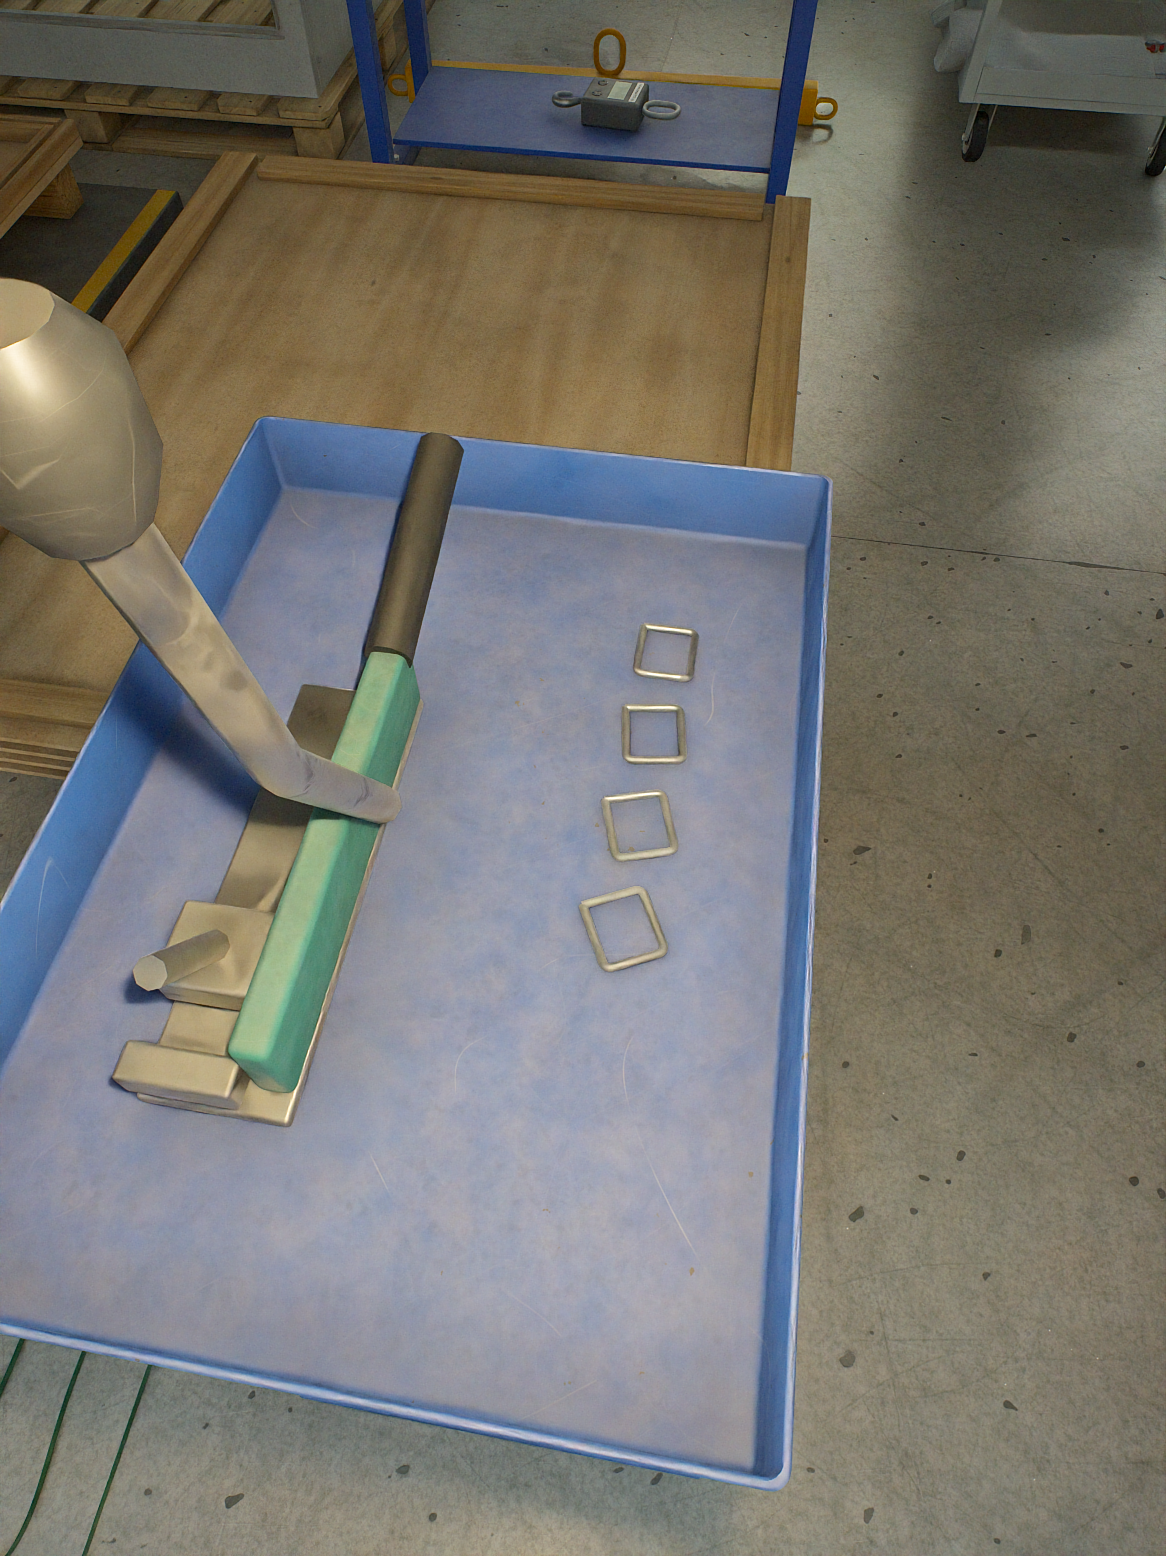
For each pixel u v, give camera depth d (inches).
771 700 19.08
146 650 17.70
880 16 109.98
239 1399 39.90
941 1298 41.69
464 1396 12.96
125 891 16.96
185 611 8.40
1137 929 50.69
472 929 16.54
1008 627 61.72
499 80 92.59
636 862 17.20
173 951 13.38
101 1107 15.00
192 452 63.41
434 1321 13.43
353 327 70.59
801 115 95.88
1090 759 56.35
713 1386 13.00
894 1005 48.60
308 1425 39.42
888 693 58.99
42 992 15.96
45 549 7.02
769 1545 37.27
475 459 20.84
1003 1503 37.92
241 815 17.76
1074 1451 38.79
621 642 19.89
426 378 67.38
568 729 18.74
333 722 18.52
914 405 73.46
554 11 111.24
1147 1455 38.71
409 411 65.49
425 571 17.65
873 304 80.42
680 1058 15.35
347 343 69.57
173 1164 14.55
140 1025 15.68
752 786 18.03
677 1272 13.73
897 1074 46.78
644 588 20.68
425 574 17.65
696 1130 14.76
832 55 104.84
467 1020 15.69
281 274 74.26
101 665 53.97
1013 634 61.40
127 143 94.29
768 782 18.07
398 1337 13.33
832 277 82.54
